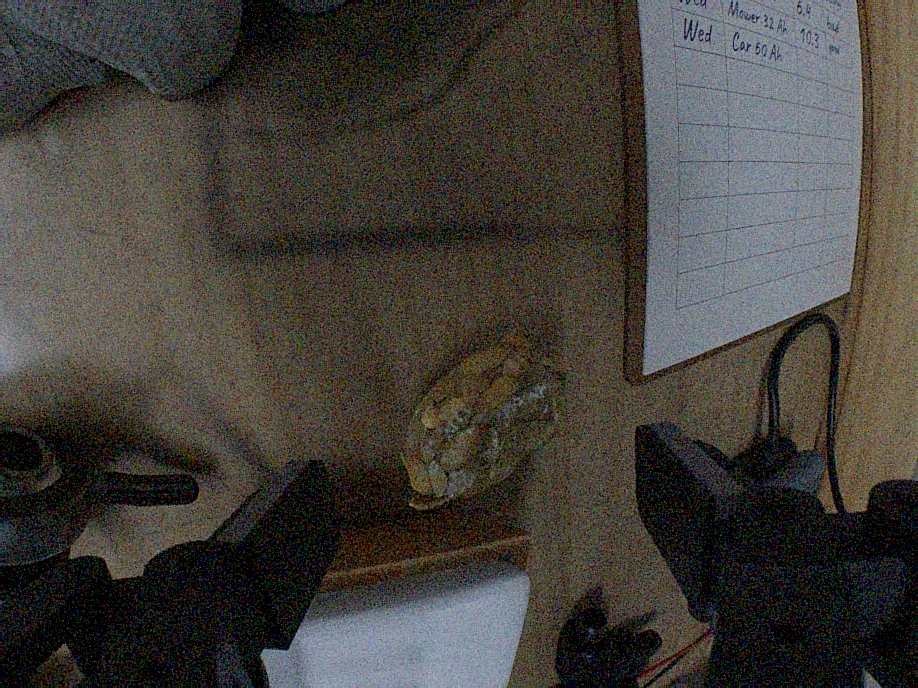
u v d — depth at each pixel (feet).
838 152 0.745
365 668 0.495
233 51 0.318
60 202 0.315
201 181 0.364
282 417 0.457
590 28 0.473
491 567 0.449
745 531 0.173
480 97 0.447
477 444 0.435
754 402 0.847
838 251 0.832
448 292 0.496
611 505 0.728
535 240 0.523
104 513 0.399
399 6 0.384
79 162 0.313
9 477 0.258
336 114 0.396
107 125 0.315
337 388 0.474
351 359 0.472
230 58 0.324
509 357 0.470
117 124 0.318
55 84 0.242
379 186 0.433
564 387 0.484
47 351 0.340
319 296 0.440
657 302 0.615
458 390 0.454
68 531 0.281
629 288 0.594
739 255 0.671
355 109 0.401
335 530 0.345
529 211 0.509
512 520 0.638
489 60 0.438
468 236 0.486
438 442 0.442
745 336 0.747
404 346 0.493
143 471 0.408
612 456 0.691
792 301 0.785
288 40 0.356
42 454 0.300
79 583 0.178
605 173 0.538
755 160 0.632
